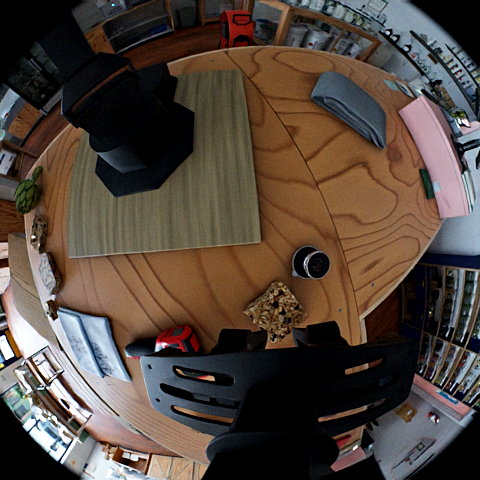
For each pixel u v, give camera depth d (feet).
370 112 0.809
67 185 0.731
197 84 0.786
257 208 0.825
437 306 3.118
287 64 0.911
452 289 2.192
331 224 0.922
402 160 1.030
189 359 0.201
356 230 0.944
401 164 1.025
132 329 0.796
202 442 0.818
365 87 1.013
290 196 0.895
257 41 3.544
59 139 0.688
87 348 0.695
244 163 0.819
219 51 0.849
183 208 0.787
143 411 0.770
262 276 0.878
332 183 0.926
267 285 0.881
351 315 0.945
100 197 0.730
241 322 0.866
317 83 0.846
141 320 0.804
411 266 1.029
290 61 0.915
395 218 0.995
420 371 3.013
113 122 0.456
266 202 0.881
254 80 0.878
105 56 0.166
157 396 0.188
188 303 0.837
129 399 0.761
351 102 0.775
